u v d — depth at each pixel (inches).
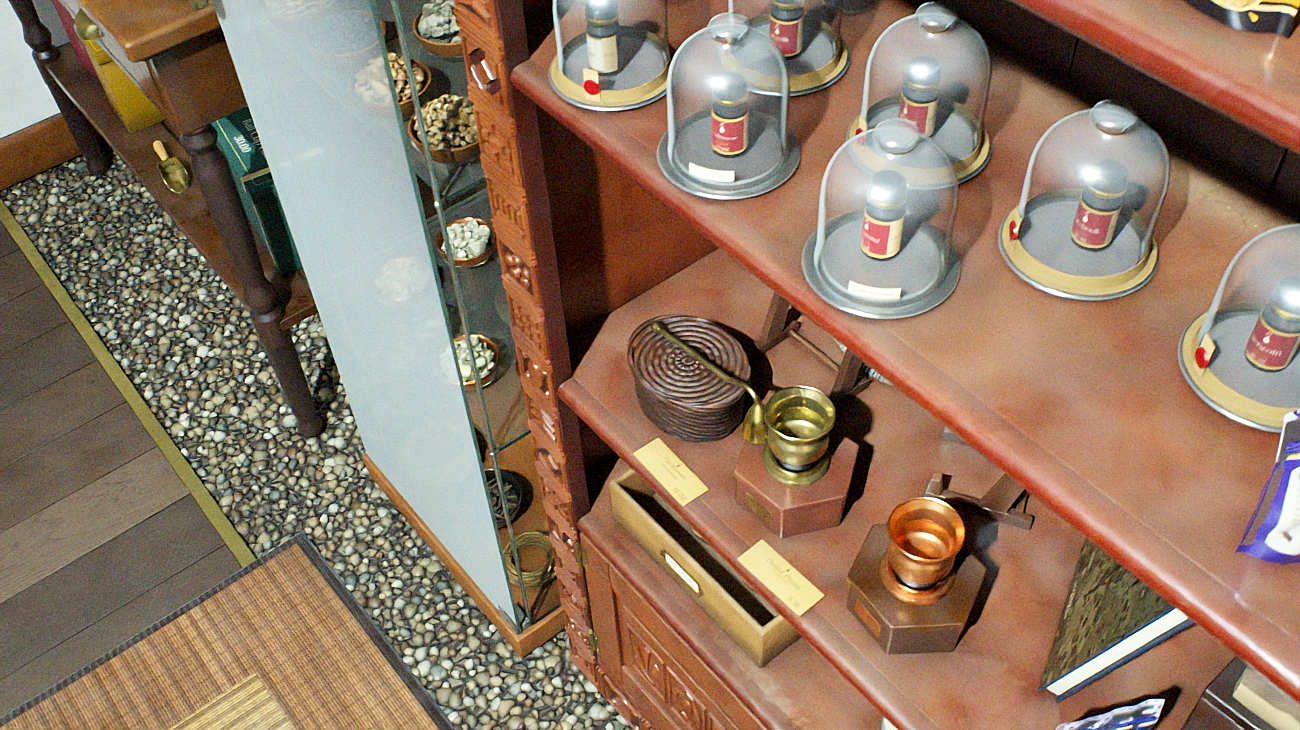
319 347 88.23
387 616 73.85
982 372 30.25
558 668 70.92
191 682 70.93
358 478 80.33
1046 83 37.53
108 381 86.47
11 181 100.58
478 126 42.88
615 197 48.84
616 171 47.99
